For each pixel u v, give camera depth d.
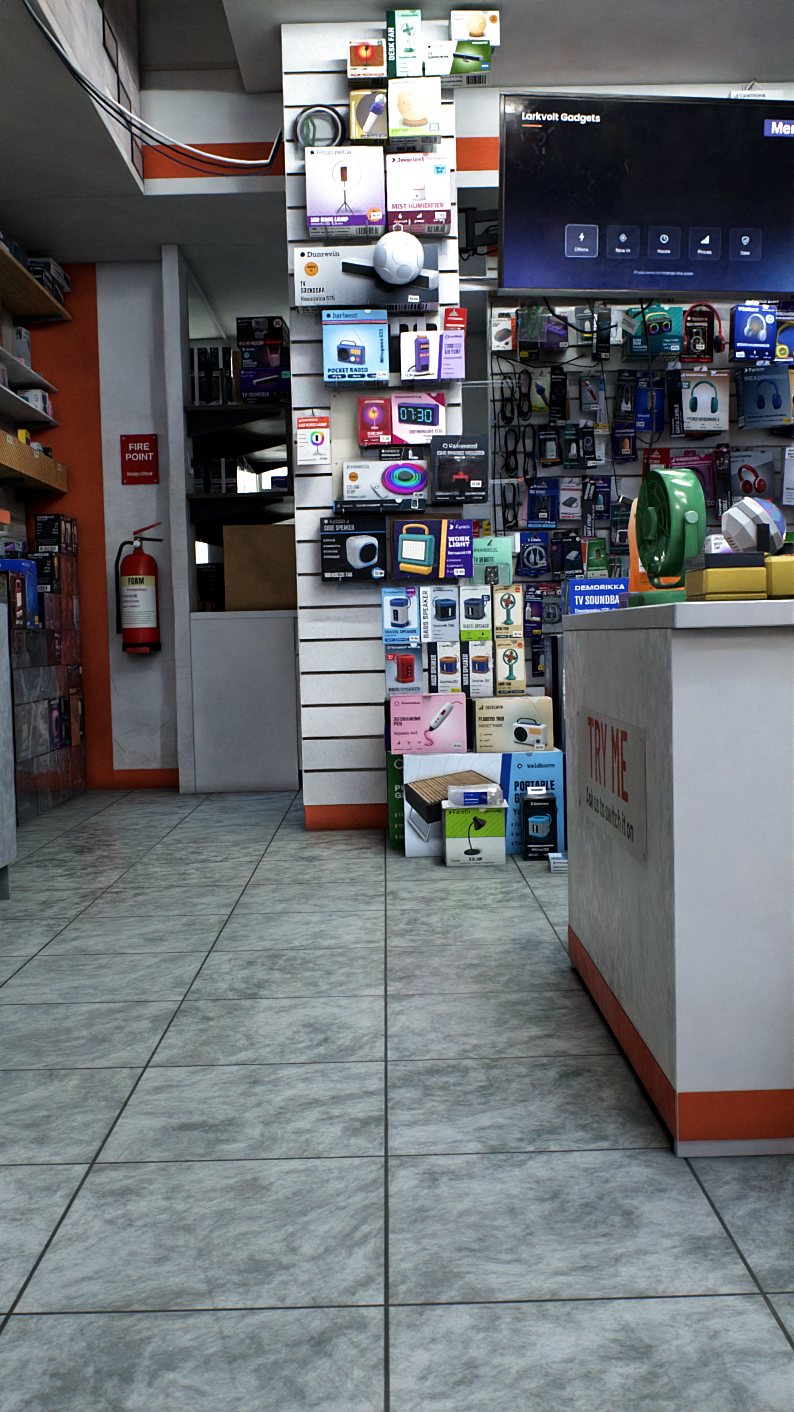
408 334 3.812
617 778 1.780
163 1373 1.053
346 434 3.953
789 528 5.057
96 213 4.576
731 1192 1.366
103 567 5.244
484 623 3.693
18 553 4.739
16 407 4.781
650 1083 1.596
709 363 5.020
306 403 3.951
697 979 1.448
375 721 4.005
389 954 2.433
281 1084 1.737
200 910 2.872
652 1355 1.061
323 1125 1.587
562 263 3.711
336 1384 1.032
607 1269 1.208
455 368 3.816
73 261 5.146
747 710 1.432
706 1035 1.452
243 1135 1.561
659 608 1.483
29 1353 1.086
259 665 5.057
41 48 3.284
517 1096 1.669
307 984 2.237
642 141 3.674
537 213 3.678
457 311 3.914
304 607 3.998
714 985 1.449
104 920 2.792
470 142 4.399
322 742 4.008
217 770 5.078
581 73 4.290
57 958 2.464
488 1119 1.593
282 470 6.654
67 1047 1.918
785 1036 1.453
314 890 3.068
